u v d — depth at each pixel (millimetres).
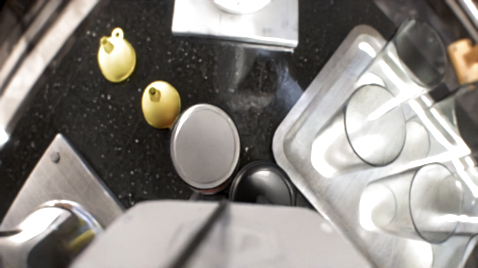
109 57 300
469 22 1423
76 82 322
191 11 329
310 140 330
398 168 334
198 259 66
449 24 1401
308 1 353
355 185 328
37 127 314
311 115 333
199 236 65
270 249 78
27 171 308
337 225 307
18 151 309
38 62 1223
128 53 312
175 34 332
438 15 1400
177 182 319
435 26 1389
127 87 326
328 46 348
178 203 113
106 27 332
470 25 1421
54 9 1255
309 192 309
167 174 319
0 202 301
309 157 328
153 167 319
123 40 311
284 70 341
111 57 300
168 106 303
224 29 329
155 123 312
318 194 317
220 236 84
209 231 70
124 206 312
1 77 1202
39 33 1238
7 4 1244
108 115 321
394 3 1381
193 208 107
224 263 68
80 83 323
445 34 1390
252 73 338
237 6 322
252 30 331
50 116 316
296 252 75
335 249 82
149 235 80
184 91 330
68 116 318
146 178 317
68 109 319
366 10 358
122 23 334
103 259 66
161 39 335
